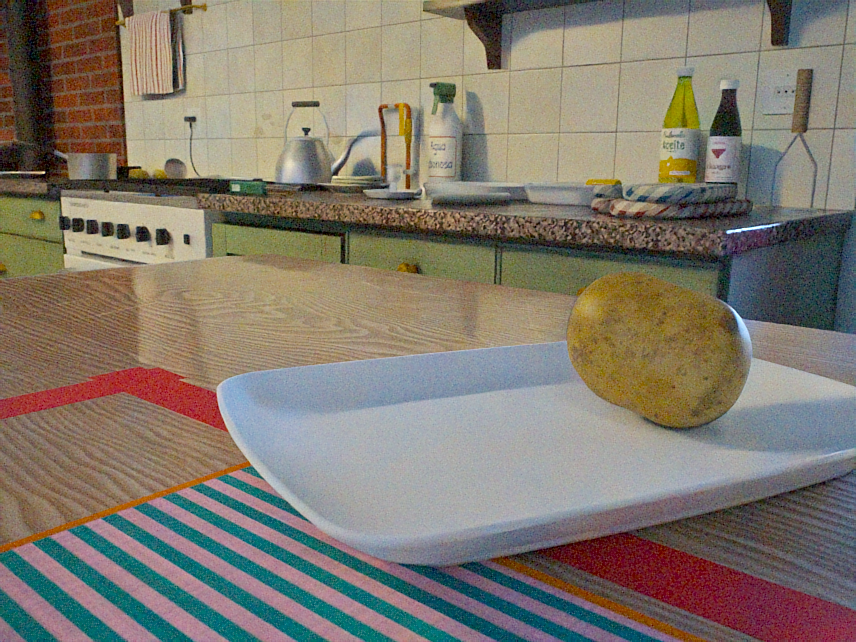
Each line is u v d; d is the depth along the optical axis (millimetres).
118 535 295
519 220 1184
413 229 1414
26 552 281
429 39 2048
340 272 1017
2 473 359
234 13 2591
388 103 2179
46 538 292
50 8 3443
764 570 282
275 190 1817
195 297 820
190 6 2679
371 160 2256
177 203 1891
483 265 1294
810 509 333
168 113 2951
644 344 386
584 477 337
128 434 412
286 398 420
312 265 1080
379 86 2193
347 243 1509
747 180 1552
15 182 2463
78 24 3290
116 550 284
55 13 3418
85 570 270
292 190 1655
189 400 470
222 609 247
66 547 285
